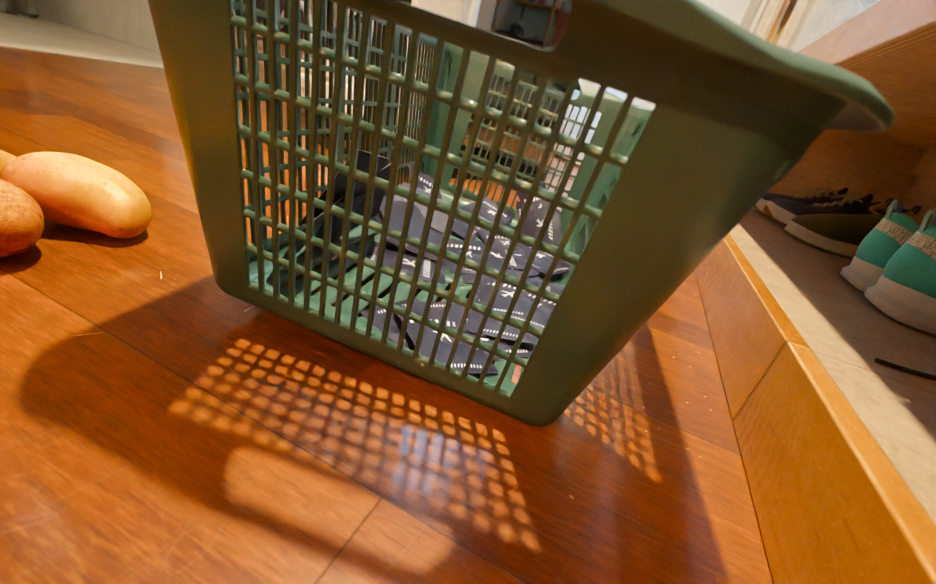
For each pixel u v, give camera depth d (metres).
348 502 0.213
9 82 0.806
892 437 0.229
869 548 0.178
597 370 0.251
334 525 0.201
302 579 0.177
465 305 0.248
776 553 0.235
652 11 0.137
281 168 0.353
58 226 0.383
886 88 0.527
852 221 0.748
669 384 0.389
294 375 0.284
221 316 0.322
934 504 0.186
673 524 0.248
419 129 0.635
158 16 0.210
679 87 0.162
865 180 1.039
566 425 0.304
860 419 0.239
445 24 0.175
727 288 0.523
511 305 0.238
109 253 0.363
